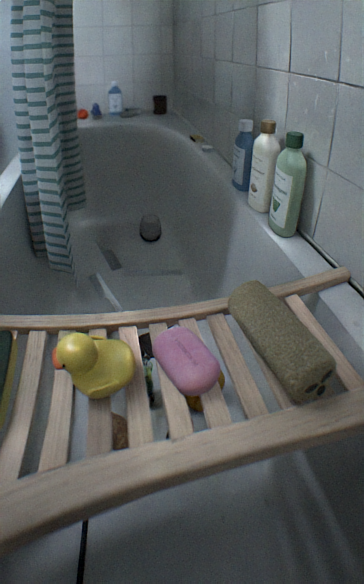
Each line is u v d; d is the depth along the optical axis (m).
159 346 0.302
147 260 1.123
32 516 0.185
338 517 0.339
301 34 0.552
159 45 1.636
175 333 0.317
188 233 1.134
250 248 0.655
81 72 1.606
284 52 0.619
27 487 0.196
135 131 1.434
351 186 0.437
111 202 1.431
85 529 0.408
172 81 1.696
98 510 0.193
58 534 0.412
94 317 0.364
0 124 1.606
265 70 0.708
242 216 0.707
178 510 0.426
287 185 0.534
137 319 0.363
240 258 0.703
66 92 1.064
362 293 0.388
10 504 0.190
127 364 0.269
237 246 0.724
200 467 0.204
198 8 1.178
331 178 0.488
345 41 0.434
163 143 1.385
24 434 0.227
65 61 1.042
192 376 0.260
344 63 0.442
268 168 0.625
